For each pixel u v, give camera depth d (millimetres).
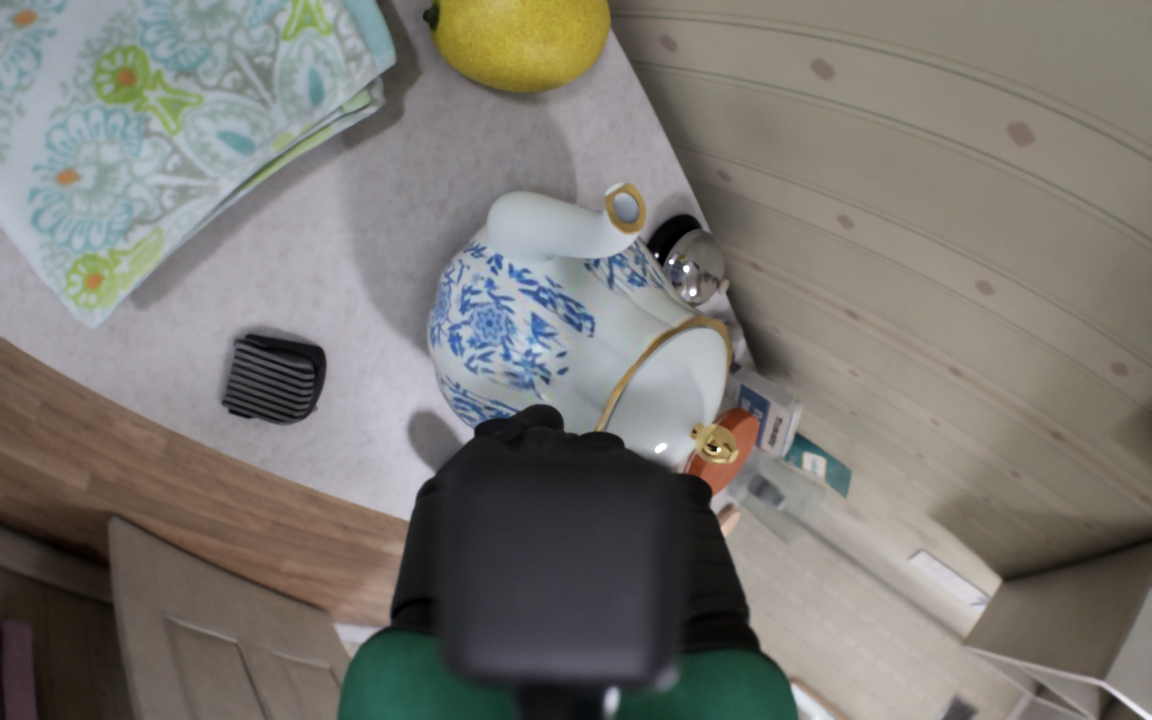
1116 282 168
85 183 123
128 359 191
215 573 1062
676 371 227
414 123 247
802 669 1998
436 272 302
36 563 633
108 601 775
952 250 268
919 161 233
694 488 141
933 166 228
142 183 141
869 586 2028
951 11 144
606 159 346
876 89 215
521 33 193
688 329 234
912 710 1667
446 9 188
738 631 93
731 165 379
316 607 1419
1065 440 298
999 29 132
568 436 169
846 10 185
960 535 695
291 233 230
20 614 509
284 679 970
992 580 743
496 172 296
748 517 2441
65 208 119
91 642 645
